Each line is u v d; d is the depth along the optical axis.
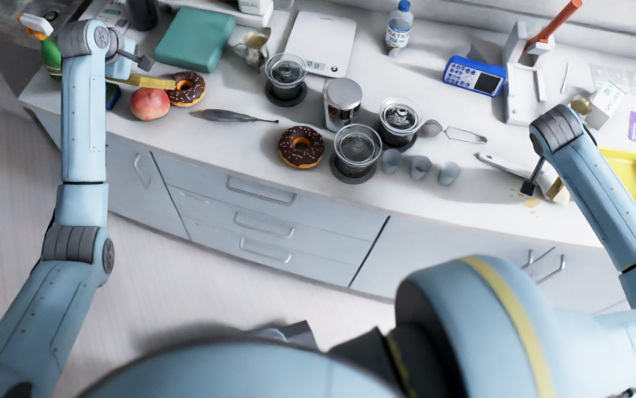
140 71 1.234
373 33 1.240
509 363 0.231
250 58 1.162
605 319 0.331
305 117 1.070
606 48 1.054
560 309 0.318
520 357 0.231
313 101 1.101
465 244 0.917
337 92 0.979
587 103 0.873
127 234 1.765
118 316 1.514
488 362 0.235
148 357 0.278
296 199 1.030
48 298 0.494
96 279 0.599
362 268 1.229
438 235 0.926
